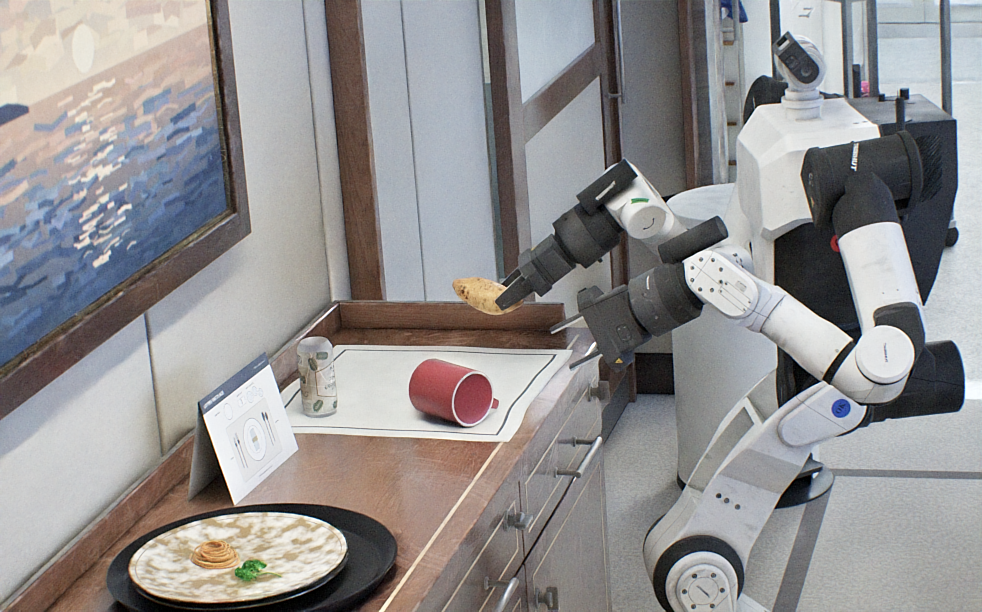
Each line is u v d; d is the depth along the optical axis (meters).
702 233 2.869
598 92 5.292
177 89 2.872
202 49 2.953
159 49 2.813
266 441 2.907
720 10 6.078
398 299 3.886
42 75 2.490
